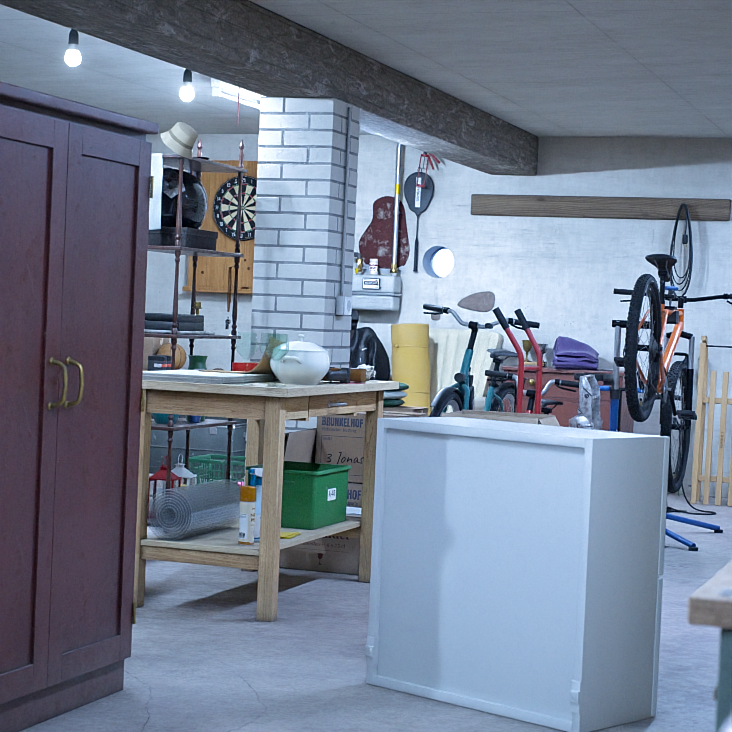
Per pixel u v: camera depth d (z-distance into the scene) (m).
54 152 4.302
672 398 8.690
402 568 5.005
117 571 4.751
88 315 4.524
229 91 9.613
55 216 4.323
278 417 5.996
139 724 4.455
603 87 9.200
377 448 5.053
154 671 5.114
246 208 12.302
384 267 12.080
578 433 4.738
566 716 4.601
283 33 7.441
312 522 6.673
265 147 8.106
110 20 6.140
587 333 11.634
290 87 7.734
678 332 9.152
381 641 5.058
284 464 7.104
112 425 4.681
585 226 11.631
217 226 12.418
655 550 4.761
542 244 11.726
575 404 11.201
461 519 4.856
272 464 6.006
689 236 11.324
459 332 11.740
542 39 7.746
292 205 8.065
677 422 10.394
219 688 4.922
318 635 5.806
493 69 8.725
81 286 4.482
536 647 4.672
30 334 4.253
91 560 4.607
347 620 6.118
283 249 8.081
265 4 7.175
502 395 9.548
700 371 10.882
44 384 4.314
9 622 4.229
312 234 8.033
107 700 4.710
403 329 11.502
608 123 10.802
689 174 11.405
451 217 11.929
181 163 7.614
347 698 4.866
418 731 4.512
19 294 4.196
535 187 11.737
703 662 5.630
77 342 4.477
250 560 6.049
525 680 4.696
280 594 6.622
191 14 6.584
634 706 4.726
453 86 9.420
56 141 4.309
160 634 5.700
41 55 8.934
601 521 4.576
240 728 4.459
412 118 9.151
